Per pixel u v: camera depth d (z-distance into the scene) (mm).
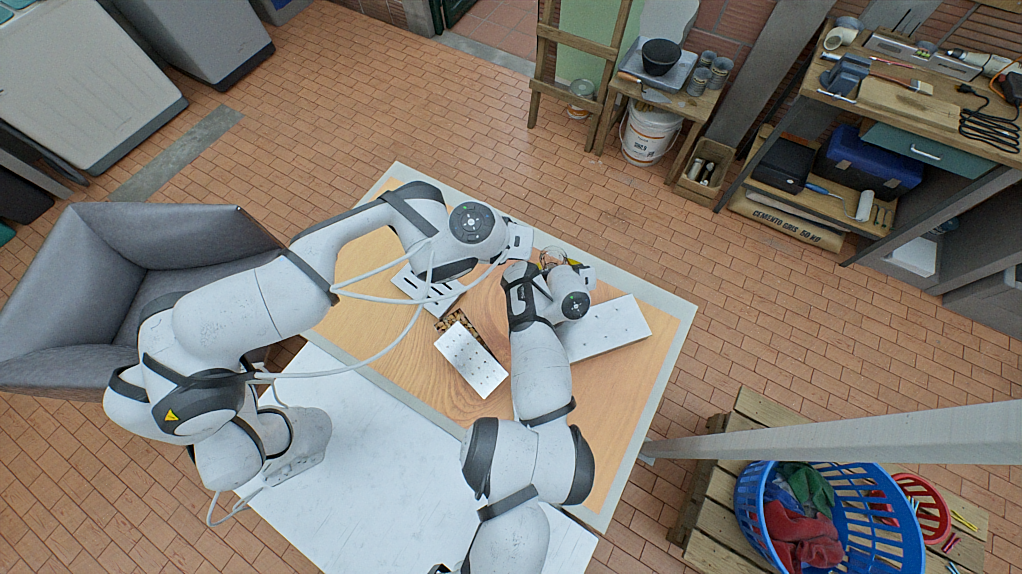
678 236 2184
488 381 1065
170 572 1547
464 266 640
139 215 1433
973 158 1377
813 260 2106
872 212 1879
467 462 574
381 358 1143
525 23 3035
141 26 2471
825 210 1888
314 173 2420
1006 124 1373
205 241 1482
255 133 2576
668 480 1664
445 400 1089
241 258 1639
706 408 1787
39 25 1925
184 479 1693
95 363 1212
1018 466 1660
